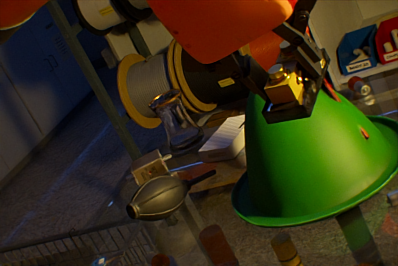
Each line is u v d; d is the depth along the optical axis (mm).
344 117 855
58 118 5480
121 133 3072
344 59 2554
